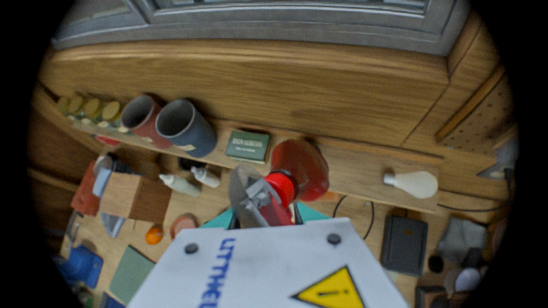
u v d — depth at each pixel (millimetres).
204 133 522
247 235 92
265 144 505
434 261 515
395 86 301
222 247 84
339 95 359
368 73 295
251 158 500
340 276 65
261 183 161
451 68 261
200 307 56
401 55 292
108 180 673
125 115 534
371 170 481
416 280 530
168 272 71
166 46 404
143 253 705
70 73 573
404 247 531
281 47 340
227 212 143
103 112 573
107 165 751
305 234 90
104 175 663
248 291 62
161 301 58
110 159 755
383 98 333
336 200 651
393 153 467
